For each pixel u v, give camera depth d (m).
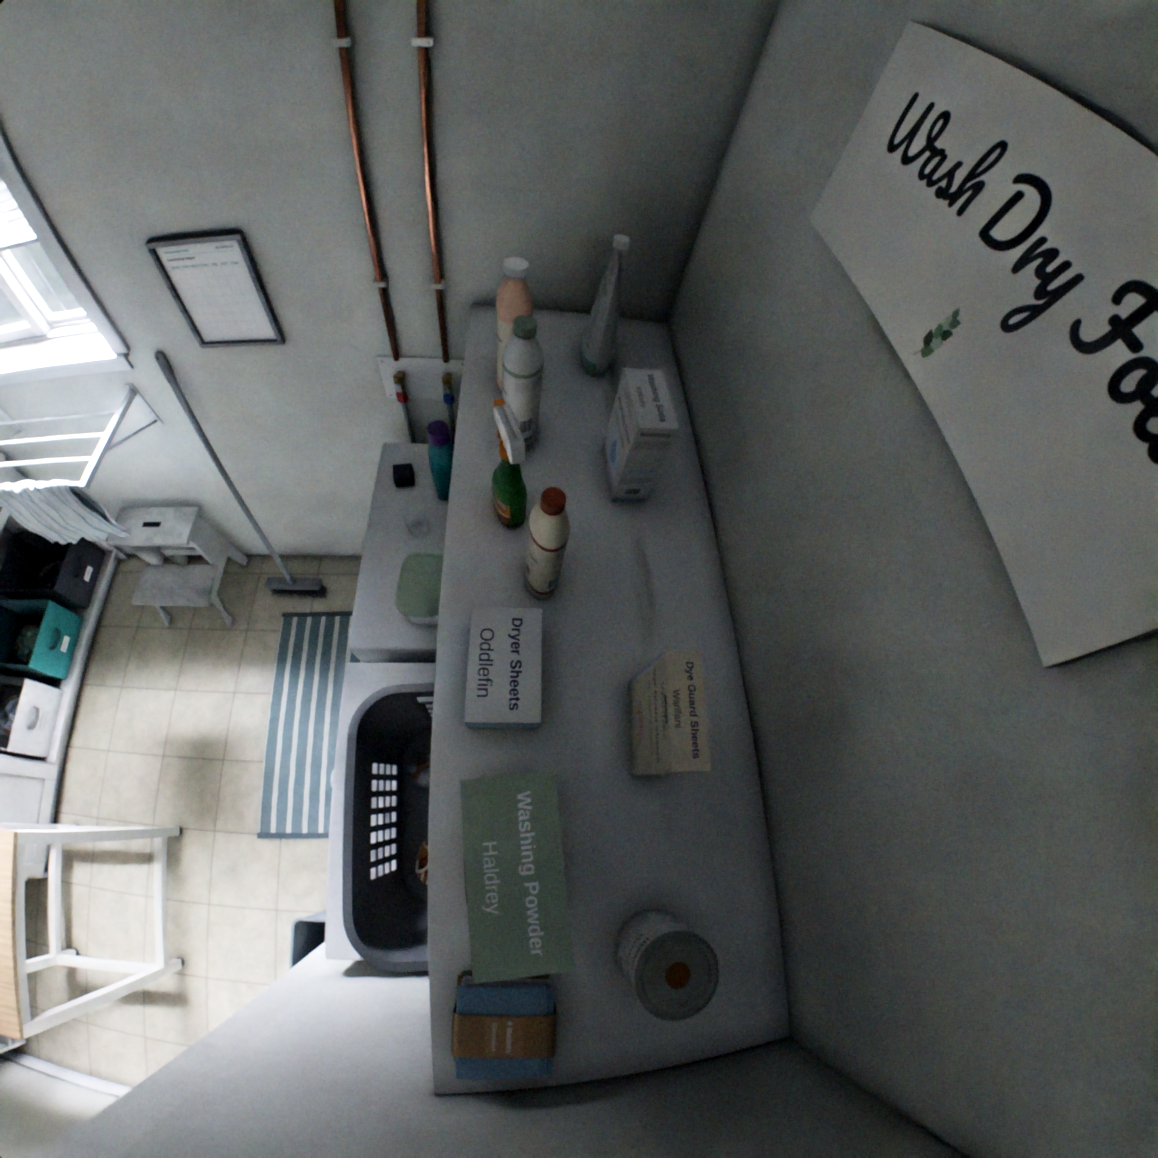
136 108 0.537
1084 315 0.233
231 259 0.869
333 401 1.329
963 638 0.371
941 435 0.392
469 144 0.750
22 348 0.969
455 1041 0.448
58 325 0.999
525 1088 0.475
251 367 1.167
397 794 0.964
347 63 0.572
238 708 1.844
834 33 0.432
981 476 0.334
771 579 0.699
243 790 1.711
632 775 0.680
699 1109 0.414
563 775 0.664
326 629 2.062
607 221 0.919
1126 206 0.184
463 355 1.230
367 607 1.165
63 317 0.991
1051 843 0.268
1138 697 0.222
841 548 0.541
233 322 1.018
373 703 0.849
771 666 0.693
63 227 0.681
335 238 0.886
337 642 2.047
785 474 0.660
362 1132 0.365
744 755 0.720
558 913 0.393
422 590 1.108
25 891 1.284
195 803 1.644
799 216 0.582
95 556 1.827
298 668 1.964
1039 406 0.278
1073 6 0.163
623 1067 0.503
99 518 1.124
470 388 0.956
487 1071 0.437
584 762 0.677
